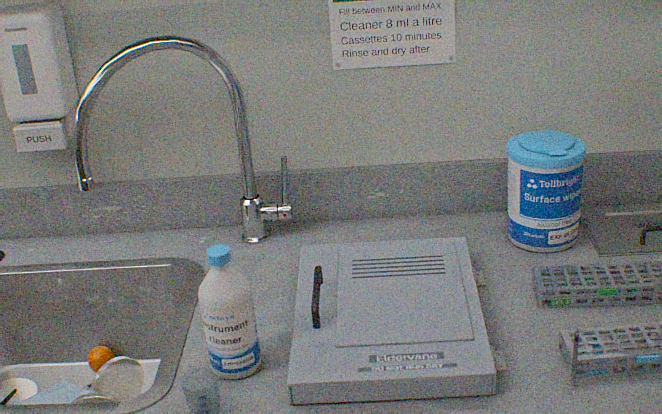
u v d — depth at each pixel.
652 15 1.445
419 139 1.564
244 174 1.517
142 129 1.565
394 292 1.305
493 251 1.477
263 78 1.516
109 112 1.551
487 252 1.475
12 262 1.570
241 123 1.472
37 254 1.590
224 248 1.157
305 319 1.264
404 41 1.476
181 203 1.612
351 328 1.229
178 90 1.529
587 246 1.467
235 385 1.203
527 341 1.242
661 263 1.340
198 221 1.629
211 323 1.173
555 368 1.182
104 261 1.541
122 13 1.465
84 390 1.523
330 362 1.168
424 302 1.274
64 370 1.588
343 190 1.592
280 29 1.474
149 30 1.479
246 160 1.504
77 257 1.568
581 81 1.505
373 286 1.324
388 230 1.571
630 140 1.554
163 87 1.527
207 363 1.253
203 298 1.163
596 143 1.559
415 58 1.490
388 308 1.268
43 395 1.503
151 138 1.573
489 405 1.125
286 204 1.547
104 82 1.288
